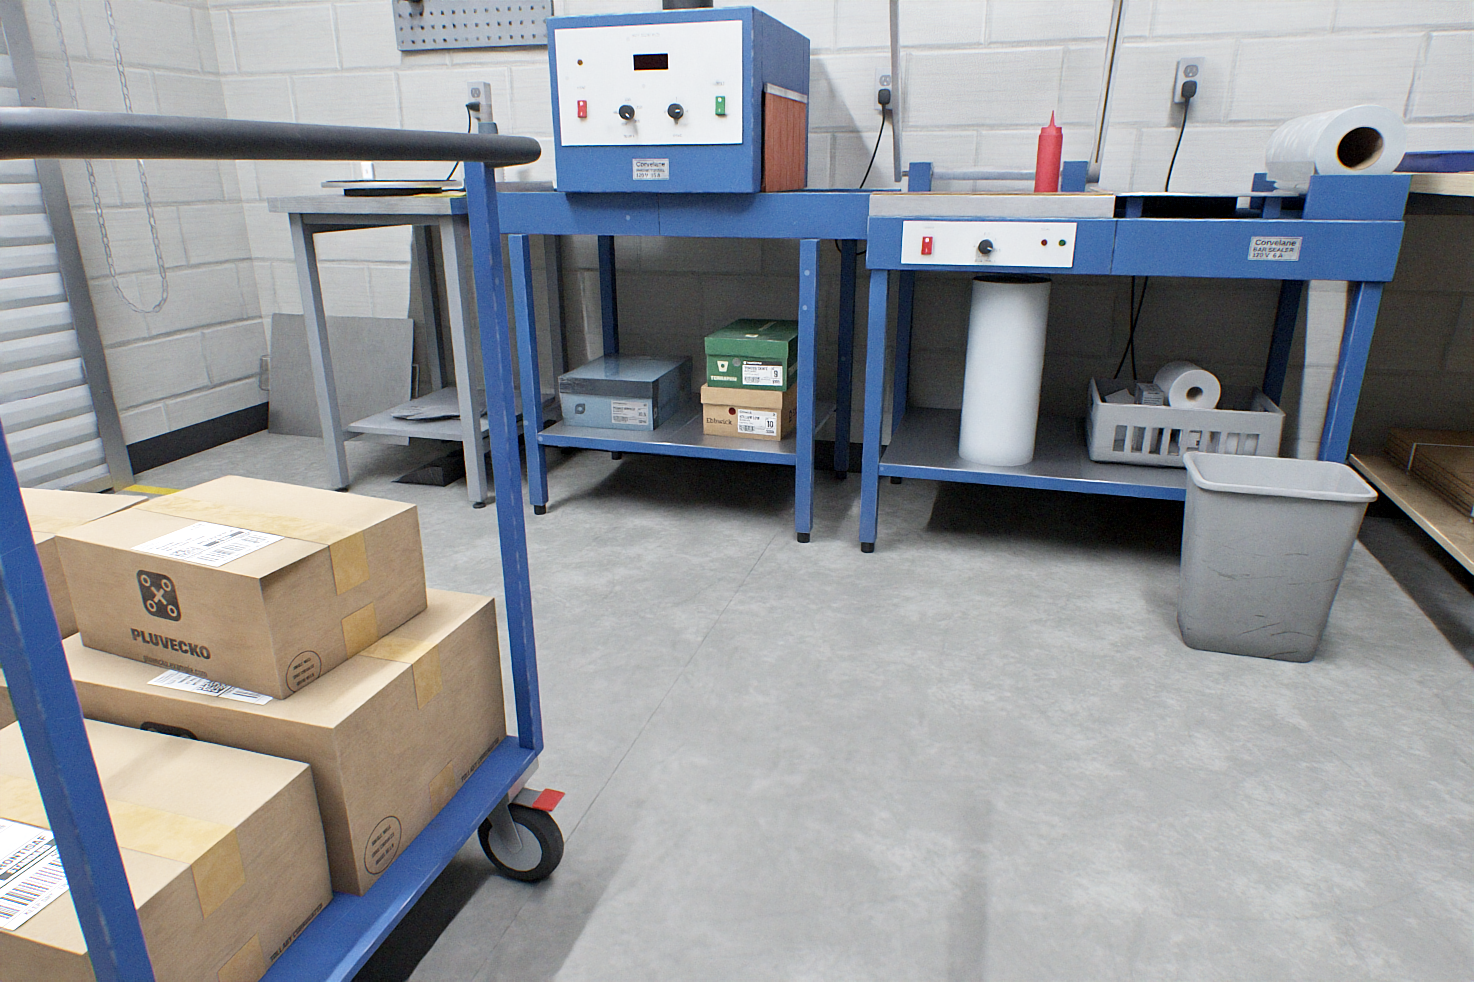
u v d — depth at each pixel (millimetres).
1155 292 2543
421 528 2516
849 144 2646
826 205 2146
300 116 3113
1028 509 2634
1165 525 2512
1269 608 1790
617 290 2989
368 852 989
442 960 1143
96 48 2726
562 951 1155
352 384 3319
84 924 639
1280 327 2408
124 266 2874
